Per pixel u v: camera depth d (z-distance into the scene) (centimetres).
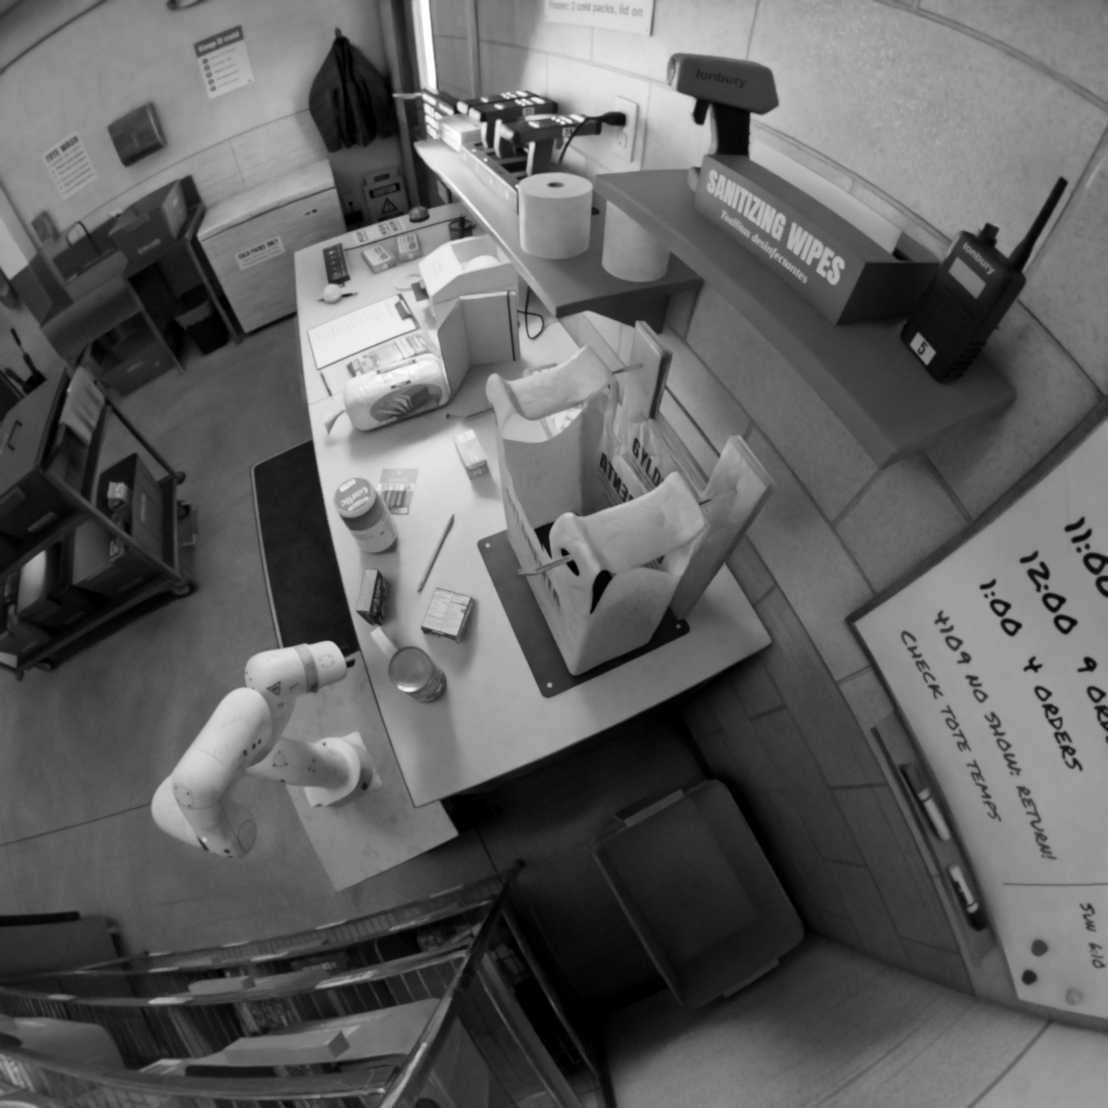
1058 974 26.8
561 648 83.9
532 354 121.2
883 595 55.0
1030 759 36.0
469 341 111.9
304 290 138.4
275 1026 62.9
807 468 63.5
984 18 12.1
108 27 69.9
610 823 151.5
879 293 29.4
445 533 96.6
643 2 40.2
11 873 104.0
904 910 65.1
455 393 114.0
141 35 89.3
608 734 147.1
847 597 64.5
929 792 51.4
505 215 74.1
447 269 114.7
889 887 69.2
